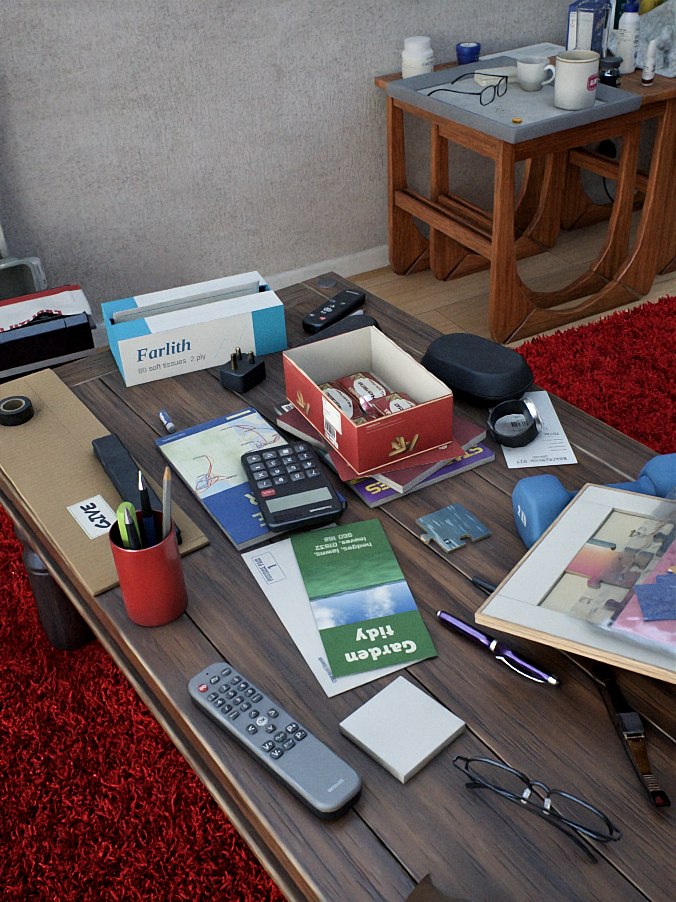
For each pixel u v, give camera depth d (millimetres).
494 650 923
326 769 811
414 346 1410
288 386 1255
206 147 2242
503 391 1243
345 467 1148
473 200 2667
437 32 2375
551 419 1241
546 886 741
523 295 2226
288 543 1074
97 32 2015
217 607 1002
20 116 2023
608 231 2398
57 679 1478
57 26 1975
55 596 1477
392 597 995
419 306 2454
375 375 1309
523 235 2622
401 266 2572
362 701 894
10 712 1437
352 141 2409
